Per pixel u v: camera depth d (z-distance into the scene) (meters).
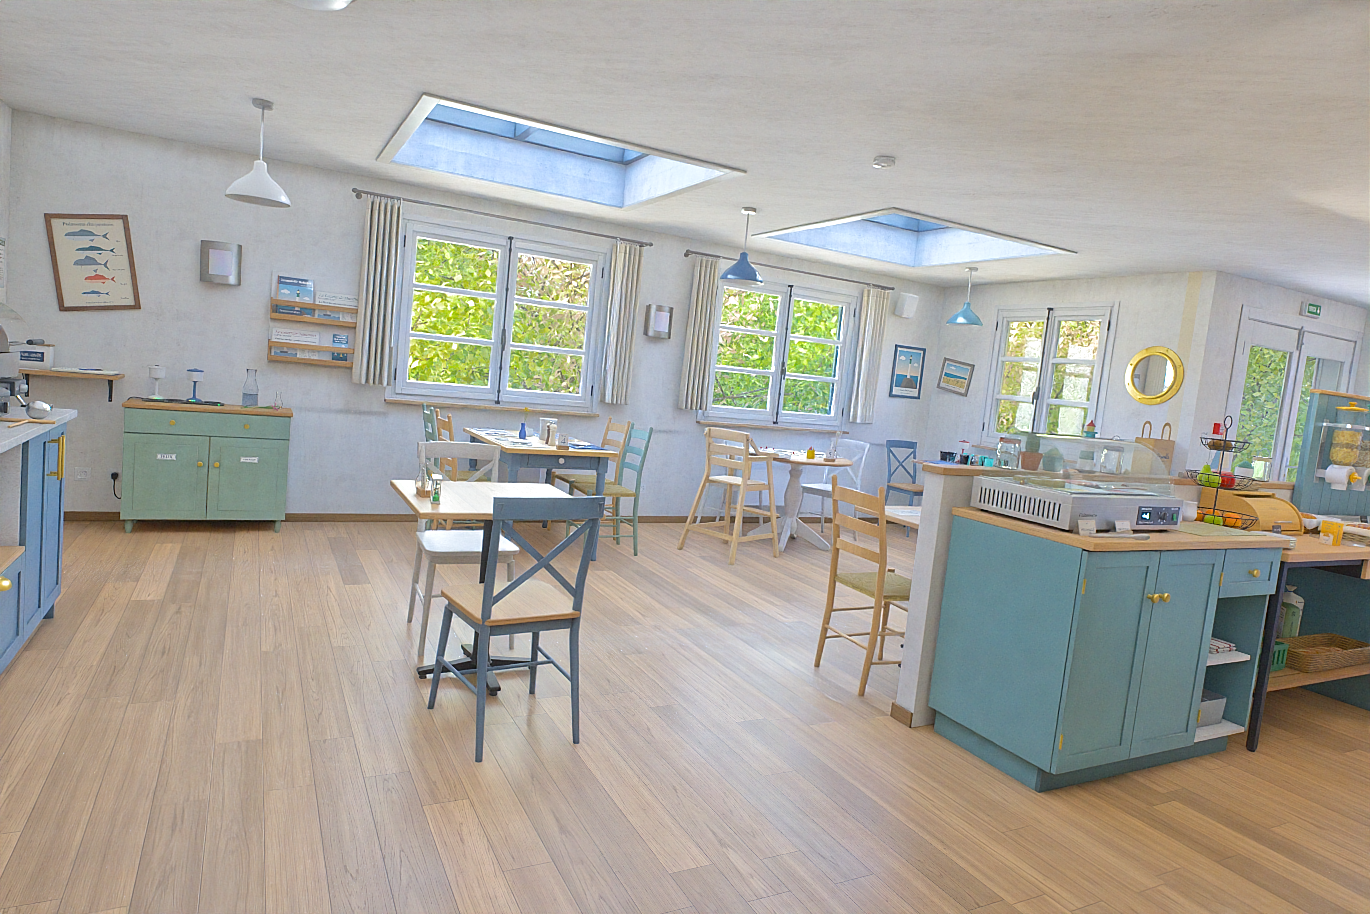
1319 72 2.553
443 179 5.485
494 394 6.240
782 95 3.237
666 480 7.040
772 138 3.819
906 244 7.046
